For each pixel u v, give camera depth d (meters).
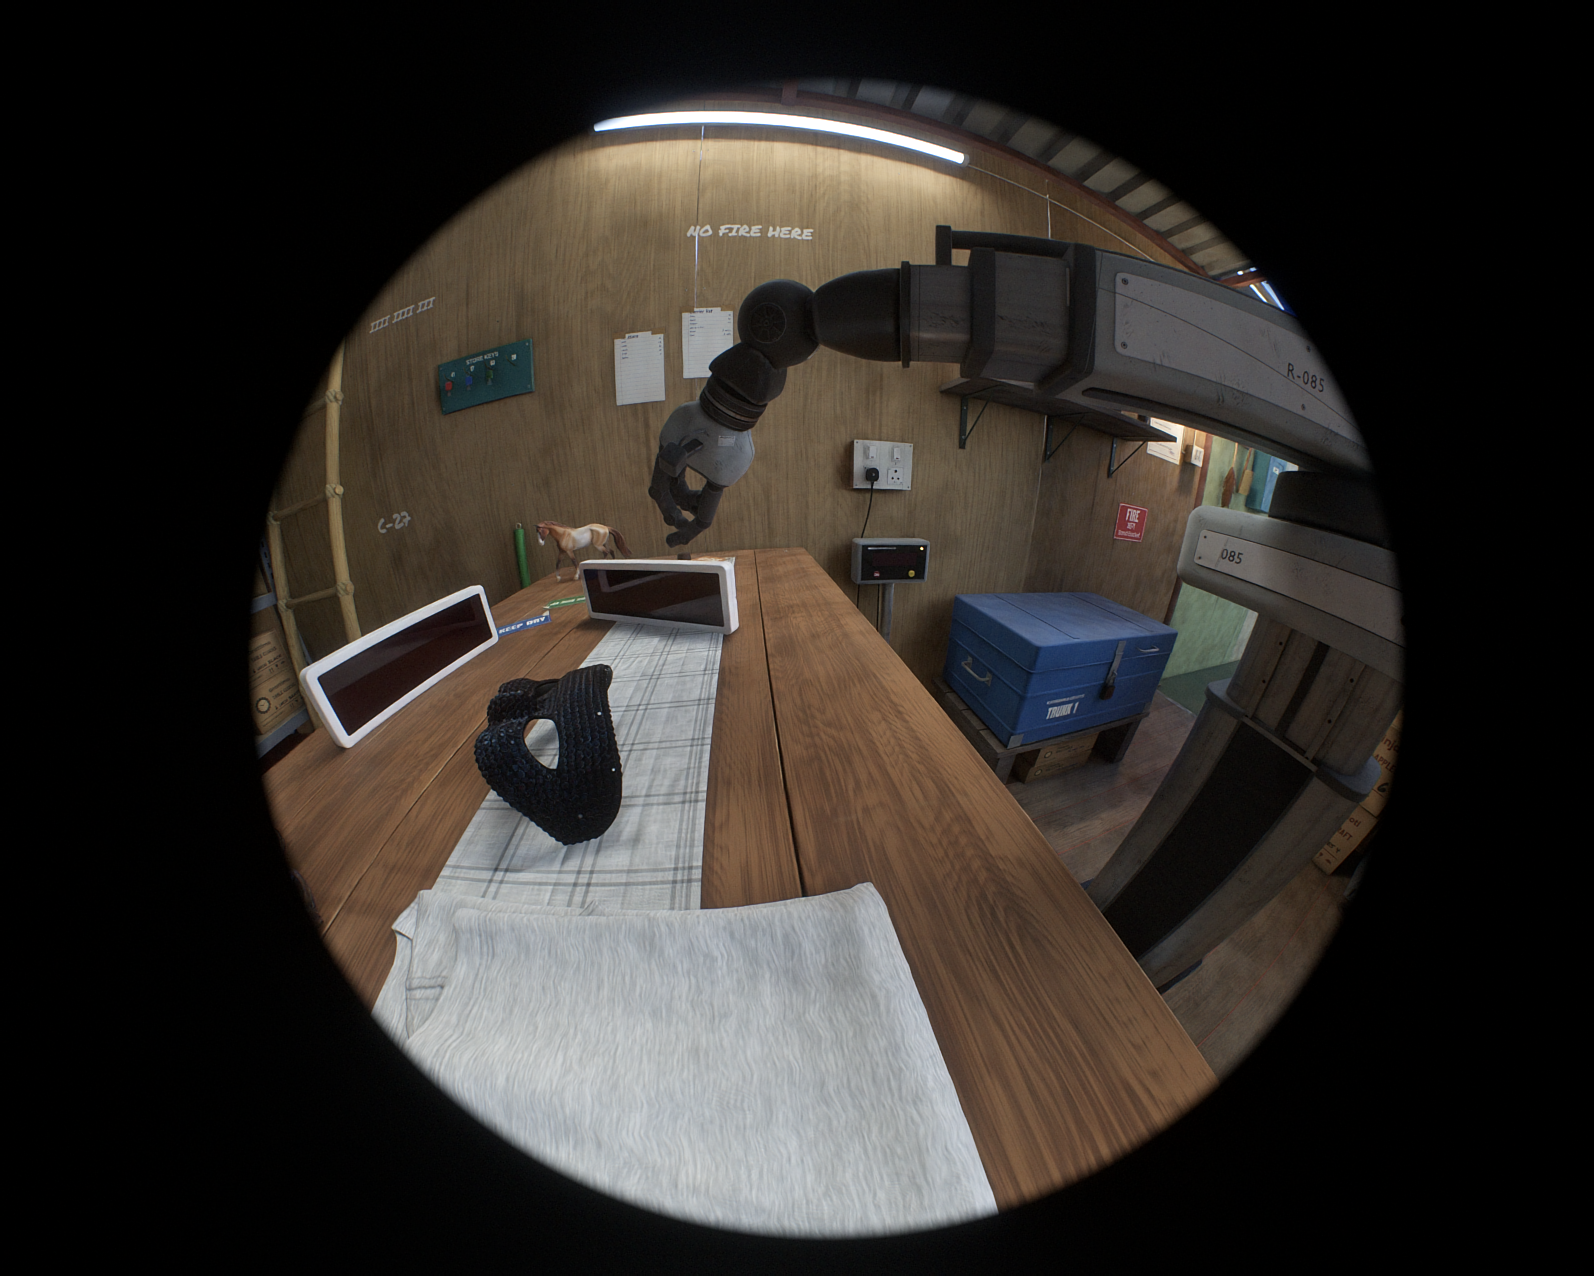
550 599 0.647
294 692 0.615
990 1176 0.055
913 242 0.762
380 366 0.542
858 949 0.130
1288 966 0.437
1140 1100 0.064
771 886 0.172
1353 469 0.131
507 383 0.714
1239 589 0.235
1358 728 0.207
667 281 0.712
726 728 0.294
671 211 0.607
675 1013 0.103
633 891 0.160
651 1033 0.095
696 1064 0.086
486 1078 0.059
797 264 0.757
